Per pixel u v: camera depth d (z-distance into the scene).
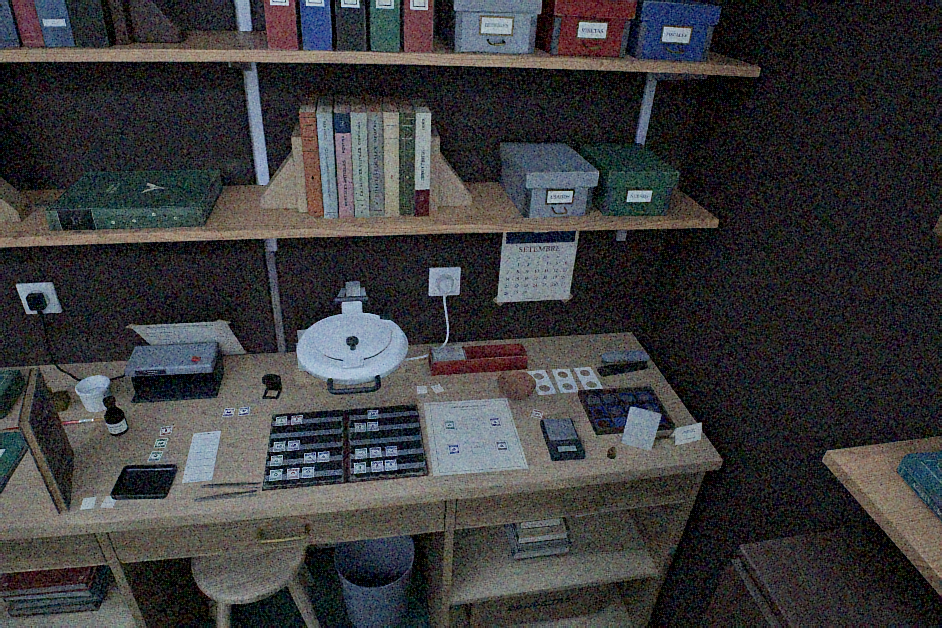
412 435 1.369
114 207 1.117
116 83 1.217
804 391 1.156
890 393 0.957
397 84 1.323
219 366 1.488
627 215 1.329
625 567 1.646
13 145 1.239
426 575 1.908
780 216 1.201
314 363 1.033
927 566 0.640
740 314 1.348
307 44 1.015
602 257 1.659
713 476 1.482
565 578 1.608
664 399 1.545
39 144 1.248
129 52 0.961
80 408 1.388
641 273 1.712
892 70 0.920
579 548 1.693
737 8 1.293
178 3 1.164
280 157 1.360
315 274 1.529
